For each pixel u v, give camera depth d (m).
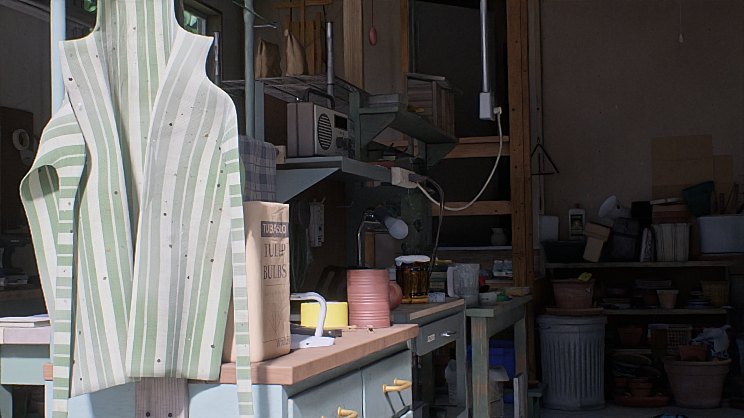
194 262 1.646
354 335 2.190
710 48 7.518
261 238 1.702
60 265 1.576
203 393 1.668
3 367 2.392
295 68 3.561
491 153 6.725
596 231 7.259
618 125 7.679
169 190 1.620
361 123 3.541
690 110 7.541
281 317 1.789
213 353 1.650
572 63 7.788
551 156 7.807
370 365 2.126
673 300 7.104
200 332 1.646
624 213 7.483
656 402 6.504
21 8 4.979
